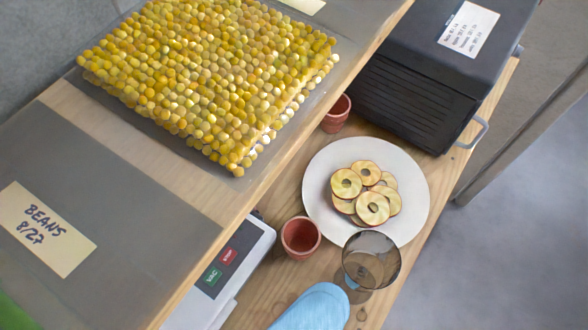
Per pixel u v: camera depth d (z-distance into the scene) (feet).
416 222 2.435
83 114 1.005
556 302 5.065
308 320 2.182
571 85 3.251
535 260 5.335
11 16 1.091
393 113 2.598
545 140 6.297
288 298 2.255
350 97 2.738
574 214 5.670
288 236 2.327
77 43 1.314
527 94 3.557
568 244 5.448
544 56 3.195
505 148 4.263
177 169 0.928
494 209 5.701
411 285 5.161
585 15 2.789
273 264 2.351
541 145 6.250
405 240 2.368
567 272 5.256
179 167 0.931
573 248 5.420
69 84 1.053
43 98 1.030
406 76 2.275
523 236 5.502
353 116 2.893
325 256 2.377
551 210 5.699
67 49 1.293
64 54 1.293
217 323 1.995
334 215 2.494
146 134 0.976
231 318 2.200
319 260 2.365
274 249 2.396
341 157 2.689
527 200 5.775
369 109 2.710
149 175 0.920
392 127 2.719
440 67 2.082
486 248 5.413
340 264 2.354
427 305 5.038
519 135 3.991
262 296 2.260
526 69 3.376
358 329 2.176
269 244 2.208
